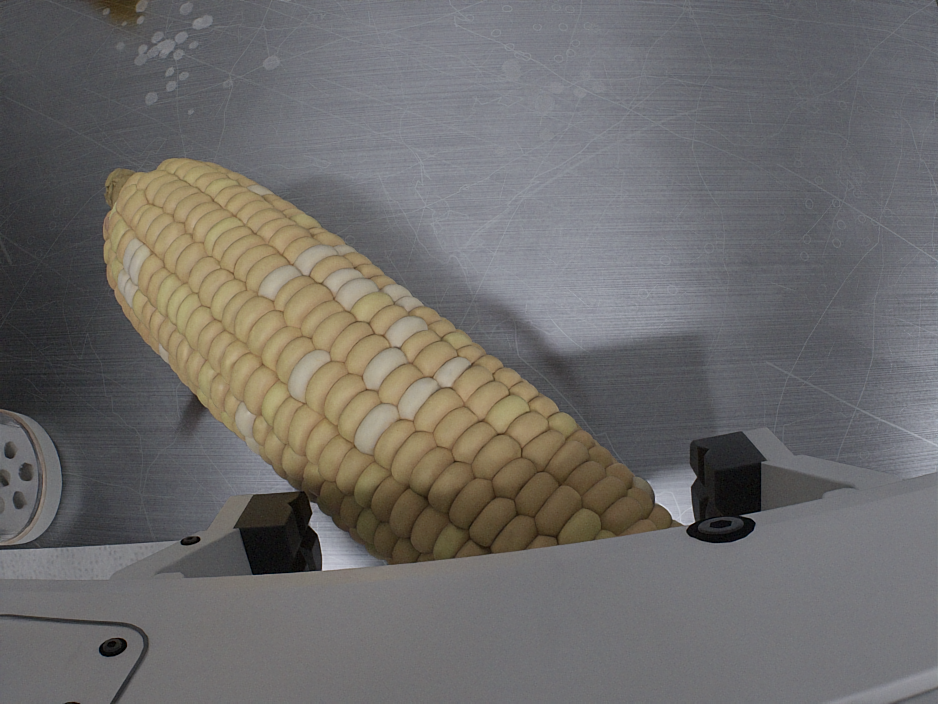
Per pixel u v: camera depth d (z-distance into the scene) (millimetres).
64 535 244
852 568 74
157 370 256
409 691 66
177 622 80
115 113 276
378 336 139
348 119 272
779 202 264
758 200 264
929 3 282
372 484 129
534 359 254
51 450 245
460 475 124
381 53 278
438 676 68
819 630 65
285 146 271
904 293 256
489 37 278
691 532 88
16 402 254
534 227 263
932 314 255
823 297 257
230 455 250
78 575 239
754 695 59
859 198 264
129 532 245
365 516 132
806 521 85
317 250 152
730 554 81
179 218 160
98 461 250
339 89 275
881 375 251
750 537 84
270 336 141
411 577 86
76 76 281
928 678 55
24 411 253
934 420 247
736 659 64
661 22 279
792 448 247
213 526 125
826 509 87
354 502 134
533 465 126
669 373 253
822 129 269
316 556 140
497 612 78
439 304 258
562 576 83
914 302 256
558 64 275
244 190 167
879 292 257
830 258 259
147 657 73
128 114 276
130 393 254
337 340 137
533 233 263
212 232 154
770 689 59
